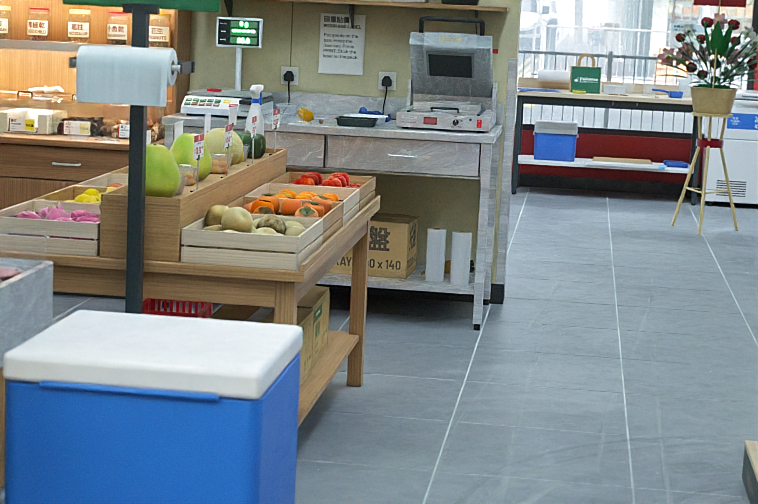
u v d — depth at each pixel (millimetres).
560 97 12207
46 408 2662
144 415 2642
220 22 7638
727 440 5556
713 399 6134
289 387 2880
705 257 9667
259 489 2661
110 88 4228
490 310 7690
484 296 7805
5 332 3104
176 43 7614
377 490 4807
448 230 7843
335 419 5587
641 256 9587
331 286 7957
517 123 12304
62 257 4515
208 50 7865
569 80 12623
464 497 4780
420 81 7529
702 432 5646
